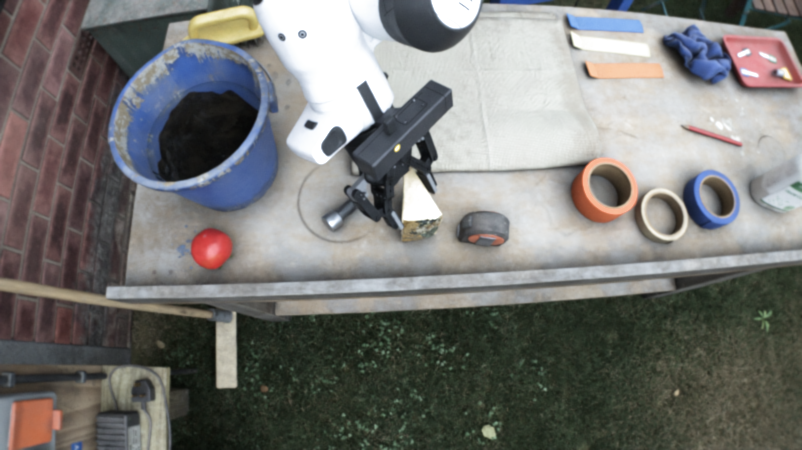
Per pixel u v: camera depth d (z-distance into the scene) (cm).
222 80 62.7
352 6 40.2
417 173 59.4
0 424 54.8
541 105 74.3
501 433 131.6
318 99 43.0
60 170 107.4
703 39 78.4
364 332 139.9
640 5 183.7
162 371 88.1
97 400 84.6
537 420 132.5
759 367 136.8
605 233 68.5
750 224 69.3
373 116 44.6
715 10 186.4
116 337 131.0
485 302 122.8
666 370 137.8
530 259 67.2
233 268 66.4
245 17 71.7
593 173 70.6
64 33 105.2
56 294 75.3
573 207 69.7
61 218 107.3
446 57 77.3
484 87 75.5
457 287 61.0
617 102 75.8
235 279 65.9
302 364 138.7
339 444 131.0
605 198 70.3
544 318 142.9
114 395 86.2
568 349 139.5
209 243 60.7
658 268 61.8
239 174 56.5
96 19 101.9
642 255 67.5
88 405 81.3
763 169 72.6
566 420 133.7
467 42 78.2
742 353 138.1
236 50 55.6
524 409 133.9
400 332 139.6
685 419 132.8
